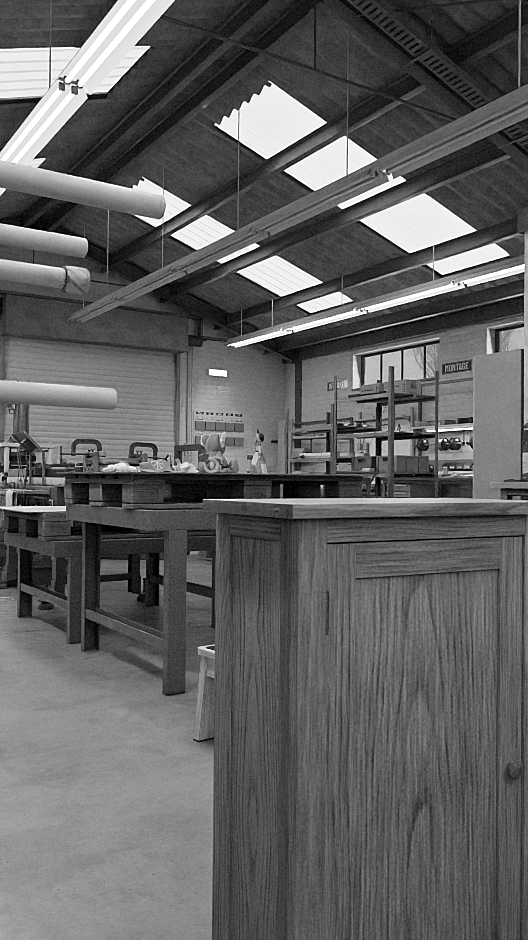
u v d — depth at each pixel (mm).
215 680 1081
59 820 1976
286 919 919
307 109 7128
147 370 12177
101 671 3506
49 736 2618
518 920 1088
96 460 5015
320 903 920
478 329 9977
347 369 12162
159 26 5964
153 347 11882
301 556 911
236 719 1037
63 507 4709
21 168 1143
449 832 1031
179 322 12118
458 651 1042
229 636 1051
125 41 3956
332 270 10128
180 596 3152
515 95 4563
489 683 1070
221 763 1063
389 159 5391
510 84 6170
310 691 916
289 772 918
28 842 1855
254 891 990
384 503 950
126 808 2052
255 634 998
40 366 11290
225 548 1062
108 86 7208
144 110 7449
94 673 3469
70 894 1625
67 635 4100
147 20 3752
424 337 10777
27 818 1986
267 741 969
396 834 987
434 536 1013
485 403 5958
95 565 3973
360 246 9274
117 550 4218
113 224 10610
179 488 4093
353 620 951
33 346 11243
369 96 6773
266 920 965
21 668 3548
